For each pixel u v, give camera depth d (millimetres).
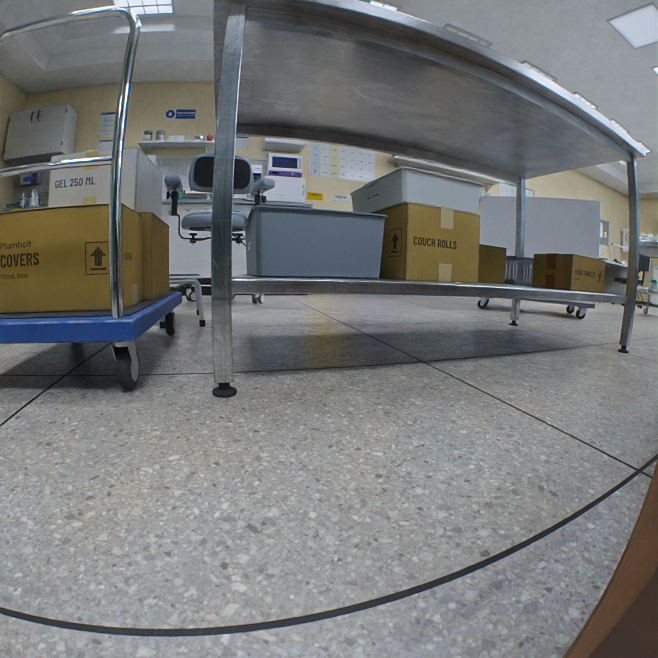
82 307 673
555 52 2338
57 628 150
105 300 686
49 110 2478
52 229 622
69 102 2757
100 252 664
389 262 980
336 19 582
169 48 2575
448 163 1452
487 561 252
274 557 271
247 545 284
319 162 3640
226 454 450
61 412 521
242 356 981
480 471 405
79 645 143
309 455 459
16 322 525
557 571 219
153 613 193
